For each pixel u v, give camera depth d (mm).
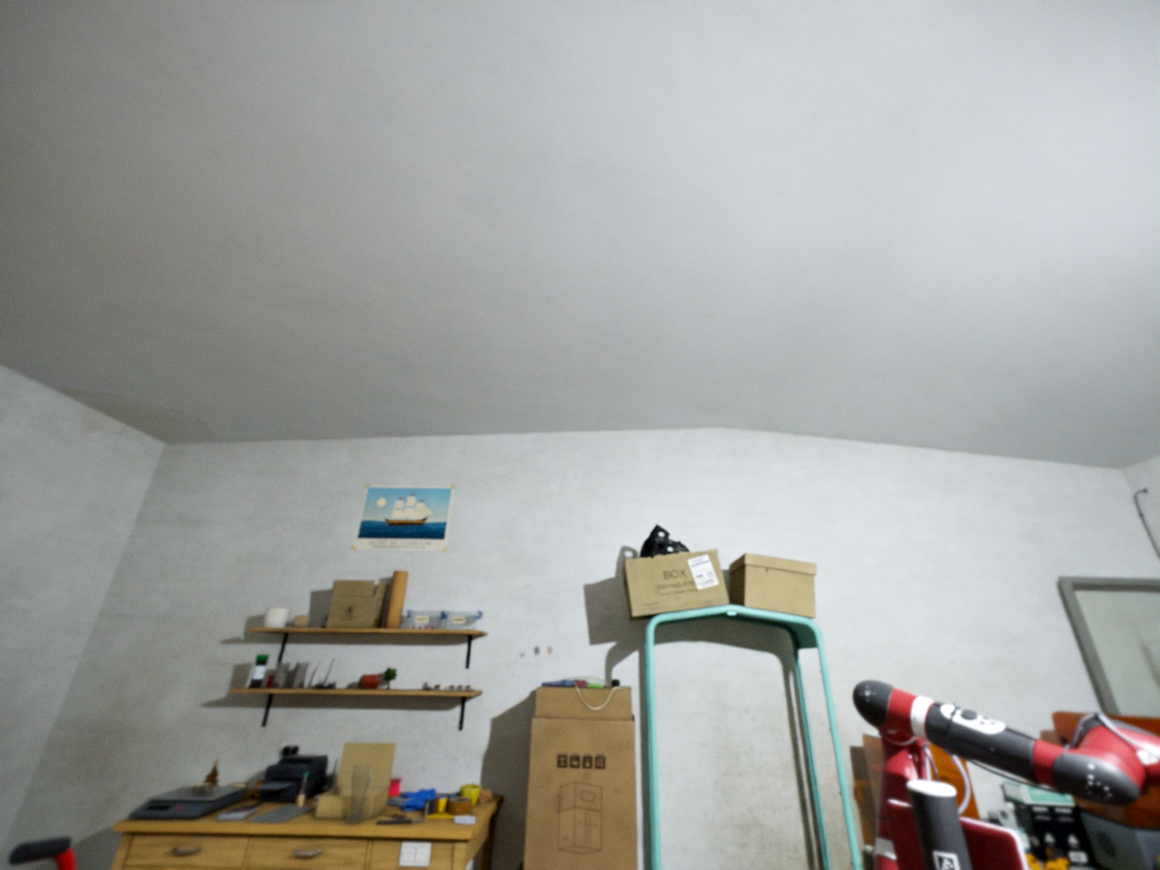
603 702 2512
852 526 3217
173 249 2010
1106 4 1249
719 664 2944
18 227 1917
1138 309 2077
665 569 2725
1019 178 1654
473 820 2254
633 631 3039
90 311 2357
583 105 1498
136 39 1351
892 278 2102
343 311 2355
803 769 2725
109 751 2947
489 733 2869
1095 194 1671
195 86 1454
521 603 3138
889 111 1518
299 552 3345
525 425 3483
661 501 3347
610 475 3439
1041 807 2495
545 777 2395
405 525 3376
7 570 2793
